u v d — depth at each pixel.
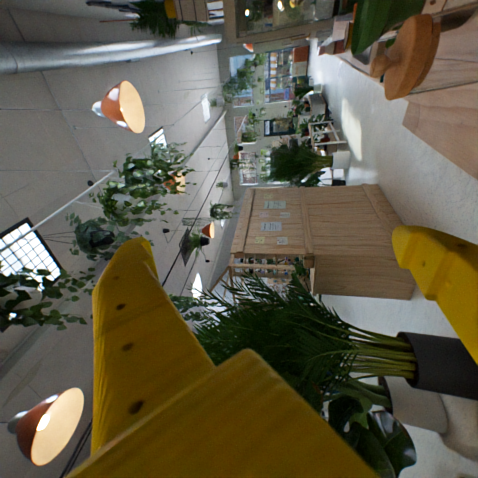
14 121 4.574
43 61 4.472
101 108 2.651
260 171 20.956
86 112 6.008
